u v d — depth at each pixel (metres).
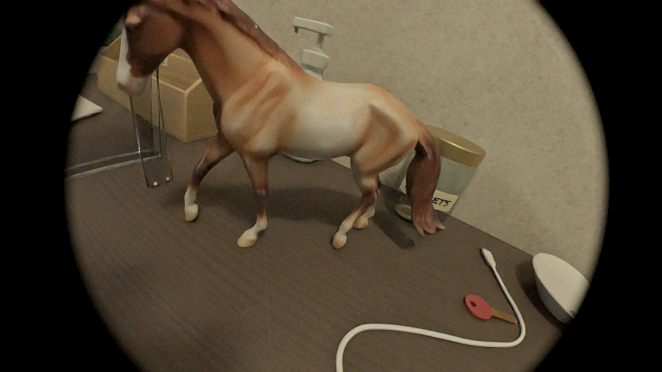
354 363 0.123
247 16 0.102
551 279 0.232
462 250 0.248
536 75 0.230
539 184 0.266
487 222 0.309
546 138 0.247
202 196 0.202
